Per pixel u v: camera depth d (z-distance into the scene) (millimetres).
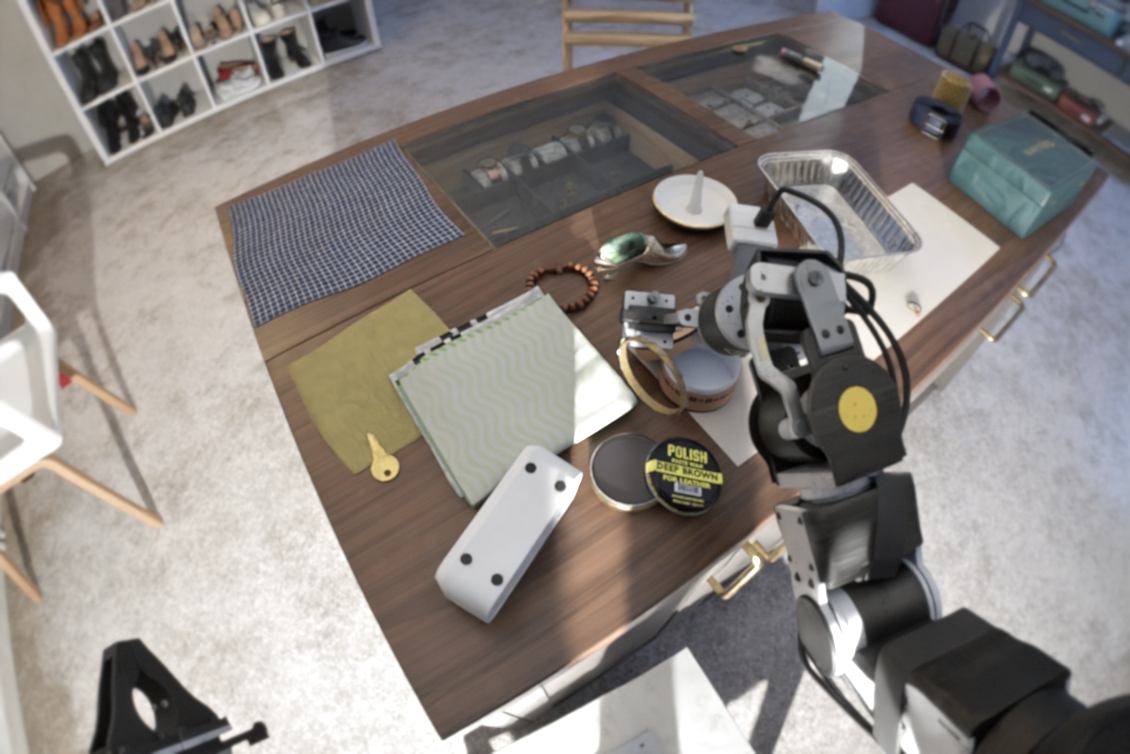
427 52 3094
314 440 535
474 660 413
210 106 2847
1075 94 2612
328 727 1111
